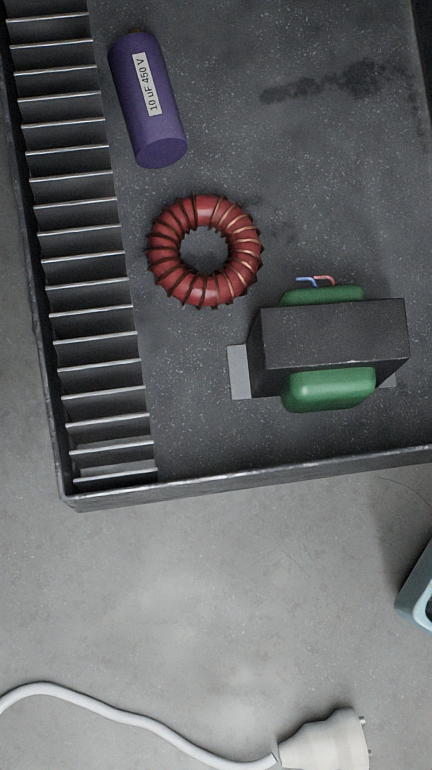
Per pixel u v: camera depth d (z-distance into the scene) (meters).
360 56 0.475
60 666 0.444
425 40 0.466
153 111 0.431
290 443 0.458
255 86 0.469
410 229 0.471
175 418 0.454
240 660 0.452
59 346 0.398
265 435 0.457
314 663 0.455
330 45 0.474
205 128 0.465
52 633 0.445
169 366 0.455
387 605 0.460
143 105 0.432
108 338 0.397
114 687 0.446
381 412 0.463
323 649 0.456
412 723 0.457
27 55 0.408
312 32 0.473
